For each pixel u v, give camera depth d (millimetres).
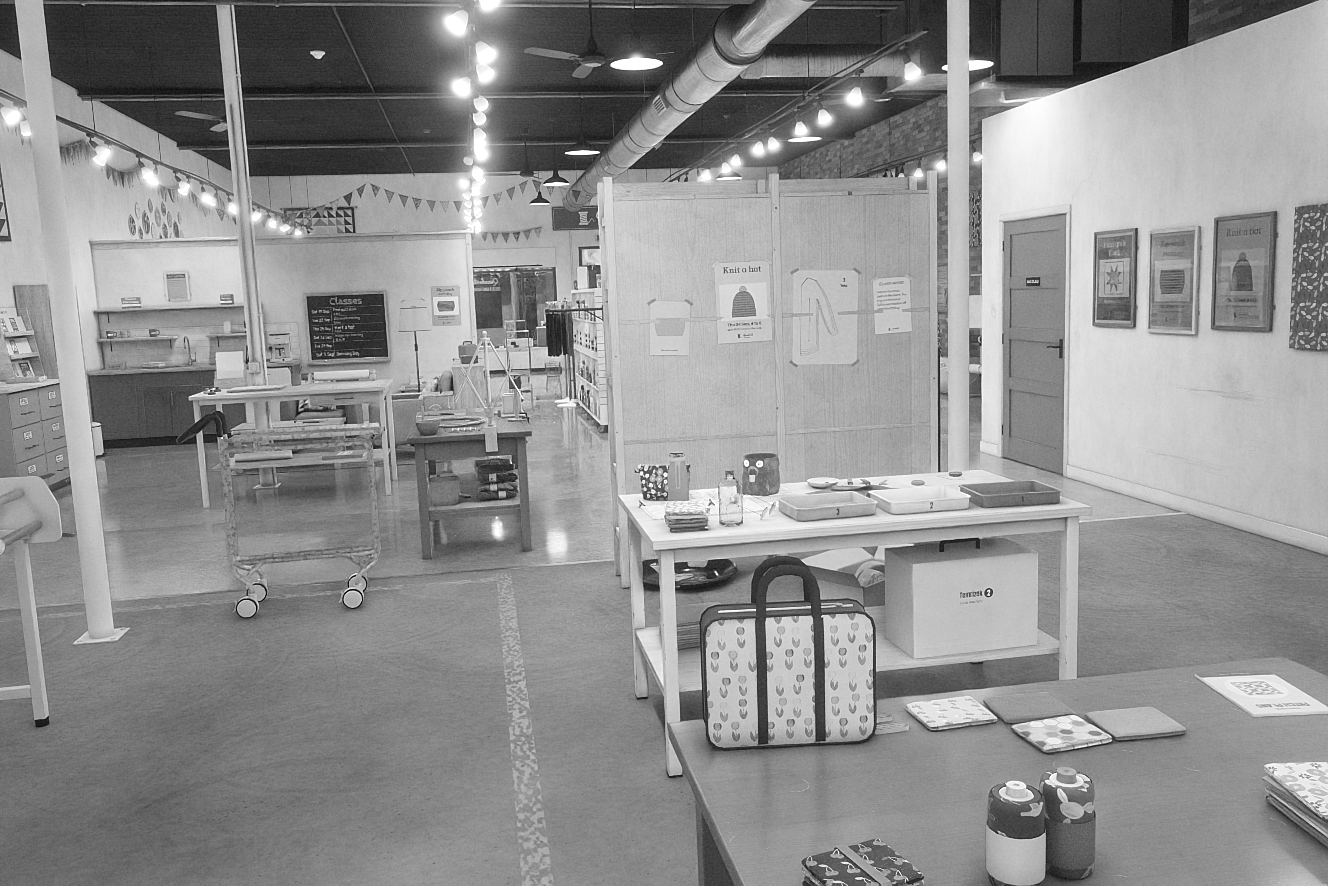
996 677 4242
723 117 16464
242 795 3471
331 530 7494
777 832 1601
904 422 5883
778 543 3447
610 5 9312
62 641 5185
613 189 5714
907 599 3685
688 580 5828
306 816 3312
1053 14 8834
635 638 4124
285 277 13128
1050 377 8597
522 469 6586
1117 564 5823
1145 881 1434
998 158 9180
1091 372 7990
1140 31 8986
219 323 13062
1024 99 8809
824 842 1567
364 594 5812
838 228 5676
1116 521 6836
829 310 5723
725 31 8141
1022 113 8741
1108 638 4645
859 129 18308
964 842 1552
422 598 5690
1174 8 9013
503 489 6877
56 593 6085
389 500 8544
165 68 11662
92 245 12693
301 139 17007
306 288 13187
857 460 5863
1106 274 7702
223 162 19323
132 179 14331
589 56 8711
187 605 5729
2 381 9898
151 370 12418
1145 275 7277
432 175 22149
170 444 12633
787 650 1865
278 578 6227
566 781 3481
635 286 5526
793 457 5796
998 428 9452
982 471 4318
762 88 14033
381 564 6464
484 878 2918
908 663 3624
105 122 13502
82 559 5130
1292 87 5888
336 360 13338
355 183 21904
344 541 7130
